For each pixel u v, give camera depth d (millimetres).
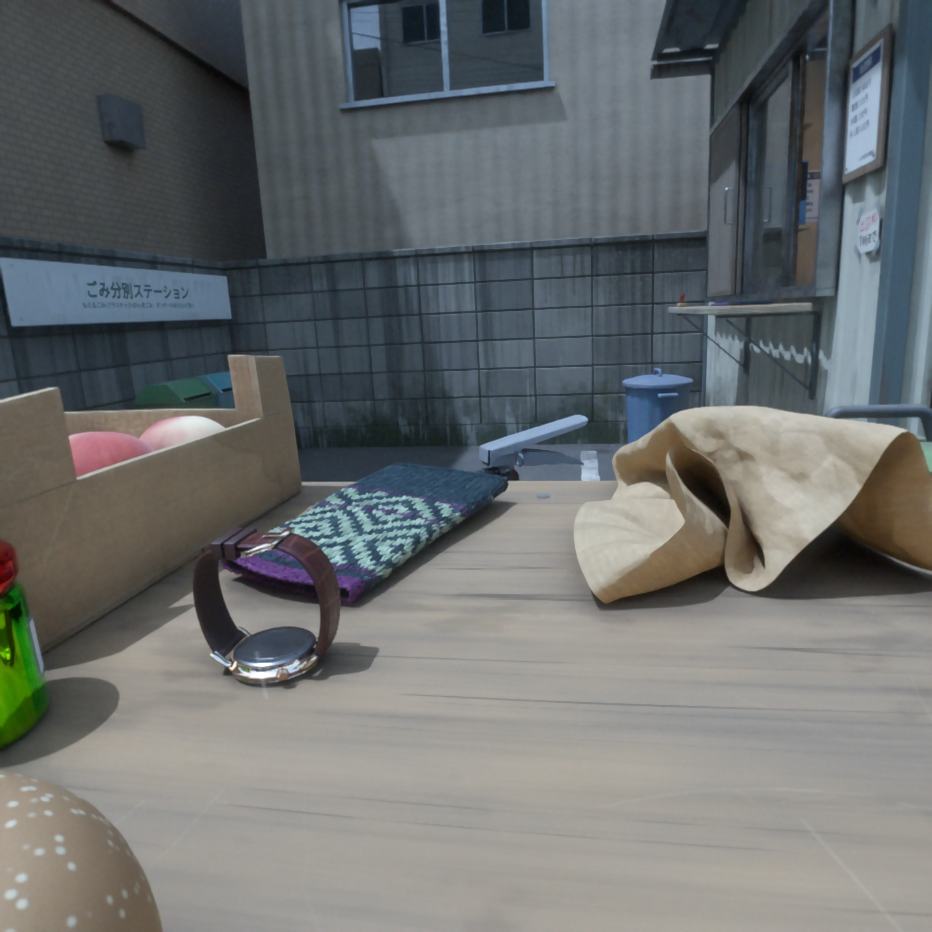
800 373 2402
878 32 1686
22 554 282
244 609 333
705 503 376
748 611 304
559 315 4475
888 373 1716
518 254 4422
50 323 3102
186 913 160
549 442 4700
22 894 91
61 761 219
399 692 253
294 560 356
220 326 4758
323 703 248
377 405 4843
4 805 106
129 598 350
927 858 164
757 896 157
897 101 1587
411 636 297
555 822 184
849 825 176
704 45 3791
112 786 206
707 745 213
